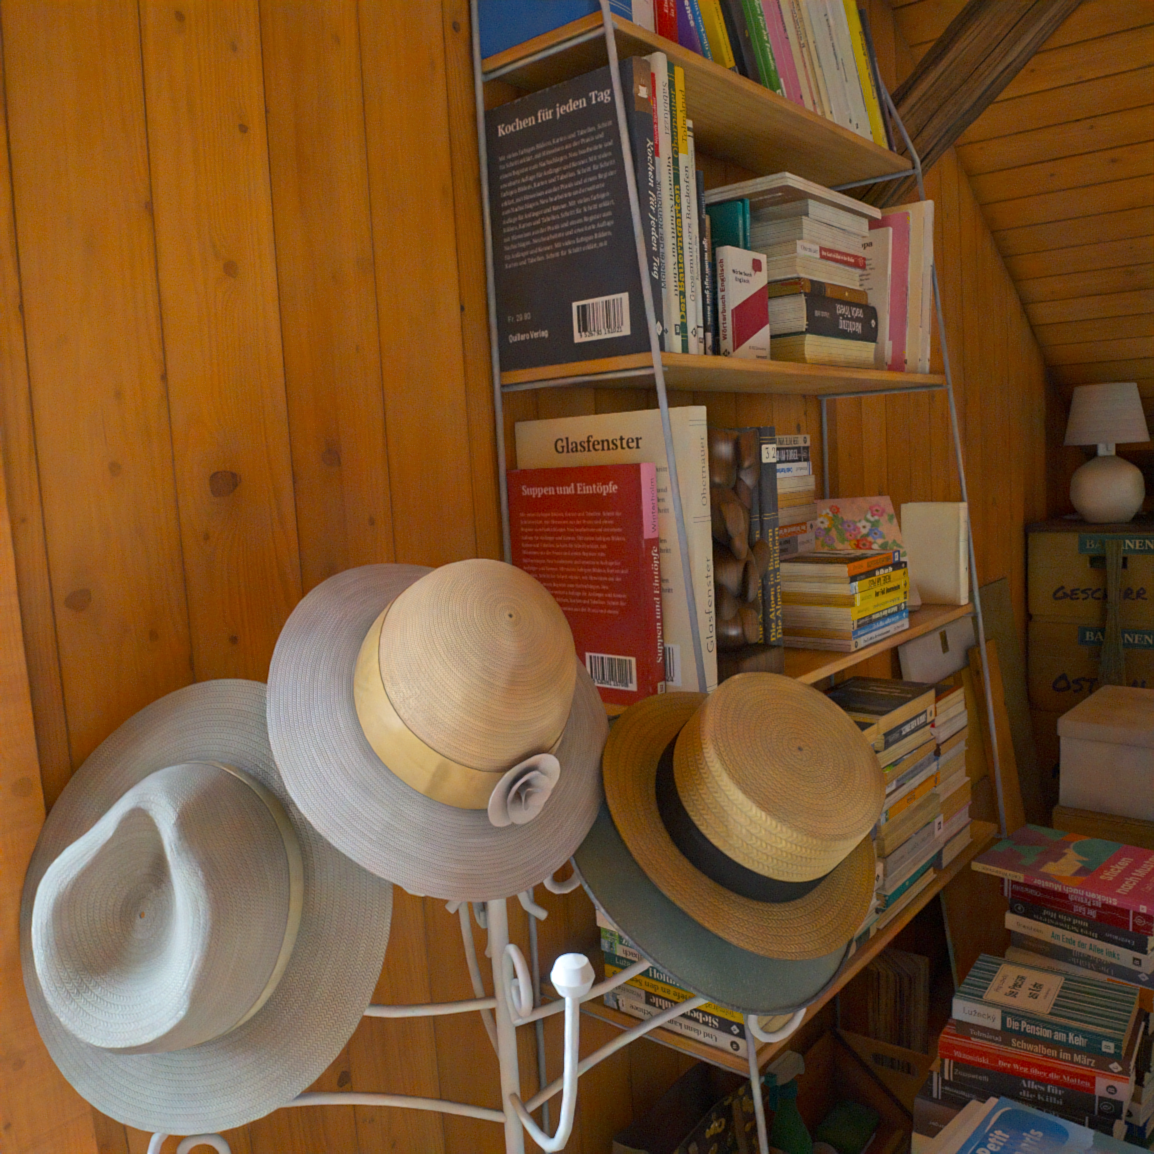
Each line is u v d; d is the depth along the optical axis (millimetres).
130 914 627
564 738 767
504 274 1084
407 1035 1041
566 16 987
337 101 940
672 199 995
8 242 720
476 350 1090
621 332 993
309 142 918
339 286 950
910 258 1525
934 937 2224
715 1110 1277
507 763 667
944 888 1899
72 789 739
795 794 732
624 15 995
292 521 919
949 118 1560
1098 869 1356
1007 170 2189
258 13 871
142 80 794
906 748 1319
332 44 933
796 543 1411
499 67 1060
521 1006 701
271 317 894
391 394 1002
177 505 833
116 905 629
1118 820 1993
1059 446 2888
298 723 689
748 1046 987
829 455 1743
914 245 1523
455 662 648
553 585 1093
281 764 673
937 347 2122
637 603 1021
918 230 1520
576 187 1006
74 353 762
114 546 791
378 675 678
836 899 789
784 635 1309
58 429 754
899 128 1555
